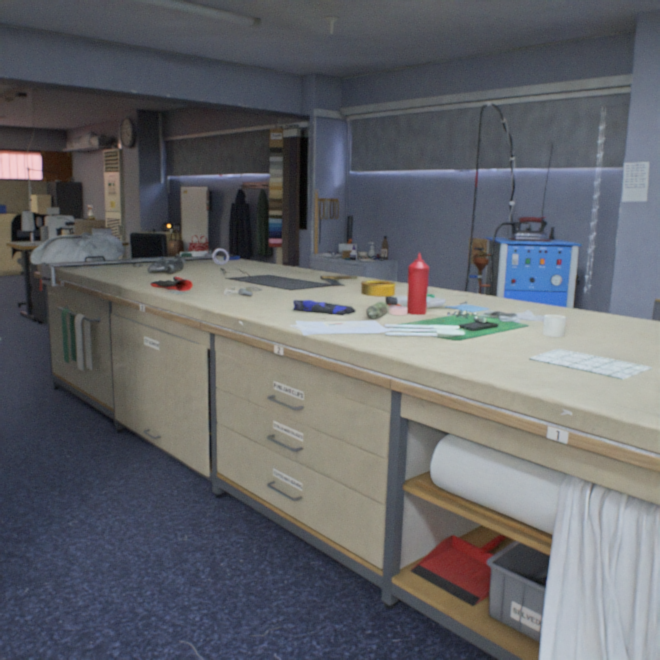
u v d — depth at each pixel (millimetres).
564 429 1420
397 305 2669
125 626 1887
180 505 2657
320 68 5250
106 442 3312
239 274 3665
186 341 2719
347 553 2115
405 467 1919
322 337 2051
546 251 3875
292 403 2239
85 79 4344
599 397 1474
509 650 1662
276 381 2295
